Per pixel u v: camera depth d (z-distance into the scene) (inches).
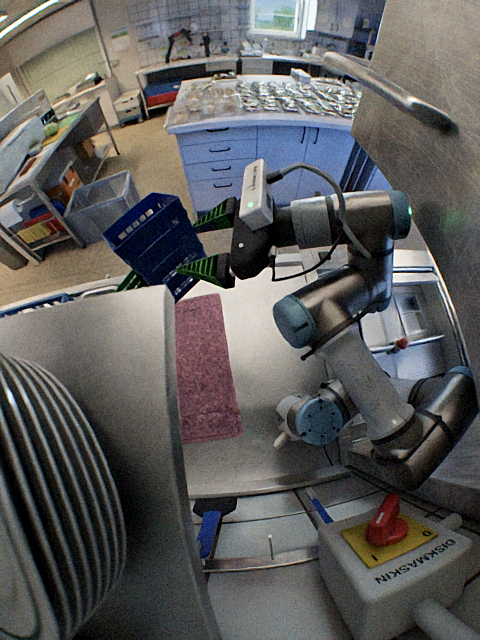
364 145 11.35
